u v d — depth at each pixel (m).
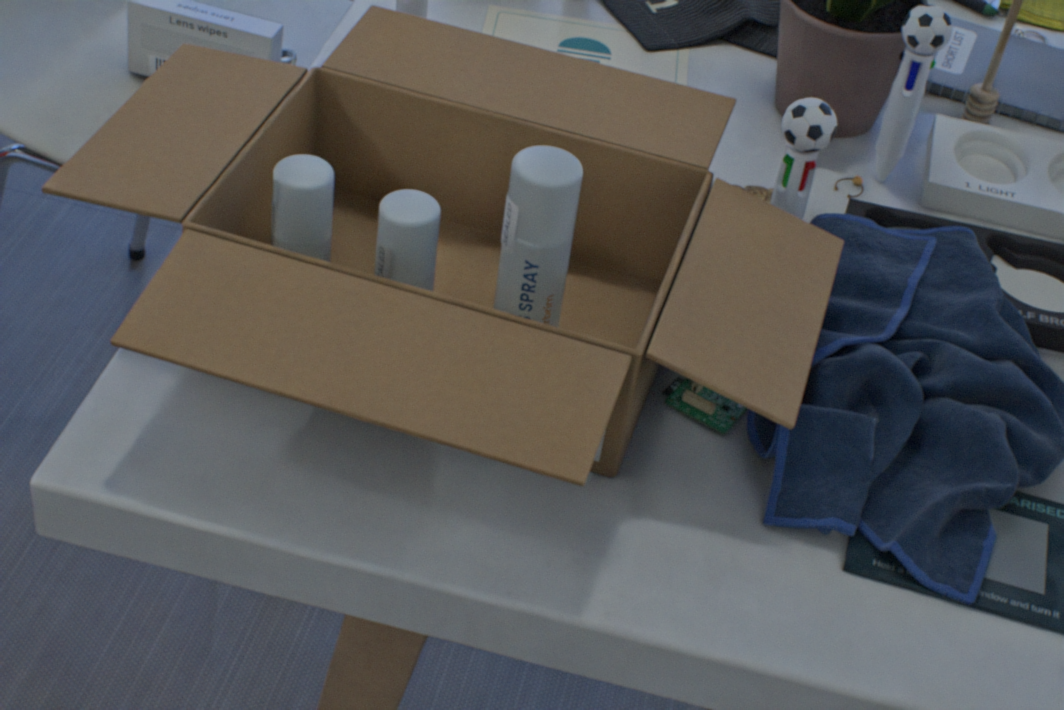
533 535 0.789
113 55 1.624
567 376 0.756
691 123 0.929
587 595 0.764
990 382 0.856
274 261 0.792
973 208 1.035
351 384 0.744
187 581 1.707
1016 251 0.994
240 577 0.788
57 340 1.967
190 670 1.622
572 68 0.960
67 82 1.572
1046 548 0.817
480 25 1.154
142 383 0.838
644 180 0.907
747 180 1.043
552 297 0.821
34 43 1.585
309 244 0.839
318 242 0.842
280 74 0.920
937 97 1.150
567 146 0.908
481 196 0.948
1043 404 0.855
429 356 0.759
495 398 0.744
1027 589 0.794
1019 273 0.994
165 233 2.147
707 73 1.139
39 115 1.519
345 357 0.755
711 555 0.792
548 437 0.732
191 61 0.927
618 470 0.826
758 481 0.835
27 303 2.011
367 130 0.943
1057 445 0.849
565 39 1.152
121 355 0.853
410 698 1.626
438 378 0.750
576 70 0.959
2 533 1.729
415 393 0.743
